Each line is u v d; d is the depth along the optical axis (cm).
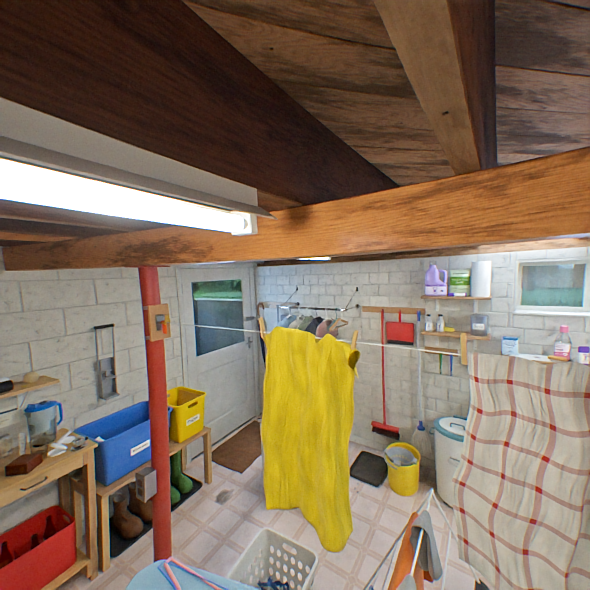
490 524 73.9
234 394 371.7
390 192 71.2
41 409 205.2
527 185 58.7
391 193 71.1
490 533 74.3
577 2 58.6
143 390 277.2
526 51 69.6
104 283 247.8
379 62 68.1
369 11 55.8
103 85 42.7
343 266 324.4
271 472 105.8
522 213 59.3
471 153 53.0
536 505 67.4
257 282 393.2
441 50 27.9
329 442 91.1
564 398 62.9
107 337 250.8
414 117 92.6
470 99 39.2
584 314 231.8
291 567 196.3
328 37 60.7
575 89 86.6
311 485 100.9
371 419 326.7
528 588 69.0
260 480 288.2
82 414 240.1
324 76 71.3
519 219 59.6
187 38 53.3
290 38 60.4
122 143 43.0
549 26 63.4
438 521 243.2
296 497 105.7
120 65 44.5
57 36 38.9
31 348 214.8
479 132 53.6
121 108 44.4
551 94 87.8
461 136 45.7
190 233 110.7
